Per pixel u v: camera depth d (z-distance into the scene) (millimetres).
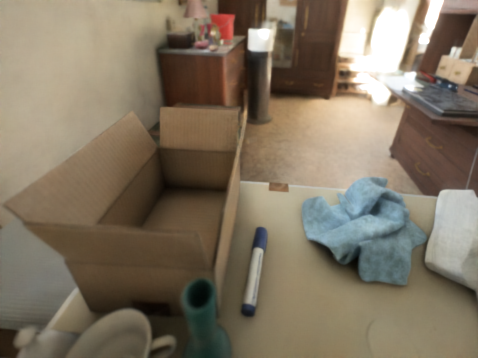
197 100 1774
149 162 457
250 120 2597
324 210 470
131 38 1345
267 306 336
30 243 551
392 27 2883
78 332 304
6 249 536
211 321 217
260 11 2903
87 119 1068
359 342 305
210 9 2829
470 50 1514
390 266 372
